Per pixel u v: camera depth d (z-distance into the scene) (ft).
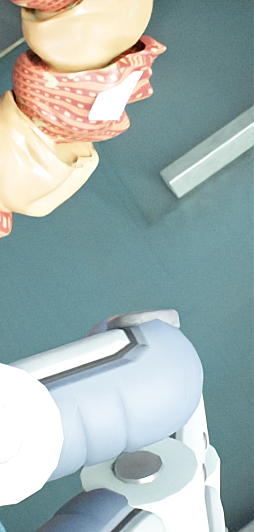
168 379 0.469
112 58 1.092
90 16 1.040
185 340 0.482
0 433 0.446
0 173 1.087
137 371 0.467
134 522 0.477
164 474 0.495
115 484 0.494
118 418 0.463
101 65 1.084
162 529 0.481
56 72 1.068
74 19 1.038
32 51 1.114
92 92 1.069
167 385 0.469
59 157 1.130
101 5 1.041
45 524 0.483
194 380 0.477
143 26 1.093
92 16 1.041
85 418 0.459
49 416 0.453
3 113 1.093
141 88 1.120
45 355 0.467
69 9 1.047
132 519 0.477
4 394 0.449
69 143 1.155
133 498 0.486
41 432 0.451
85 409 0.459
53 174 1.096
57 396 0.457
